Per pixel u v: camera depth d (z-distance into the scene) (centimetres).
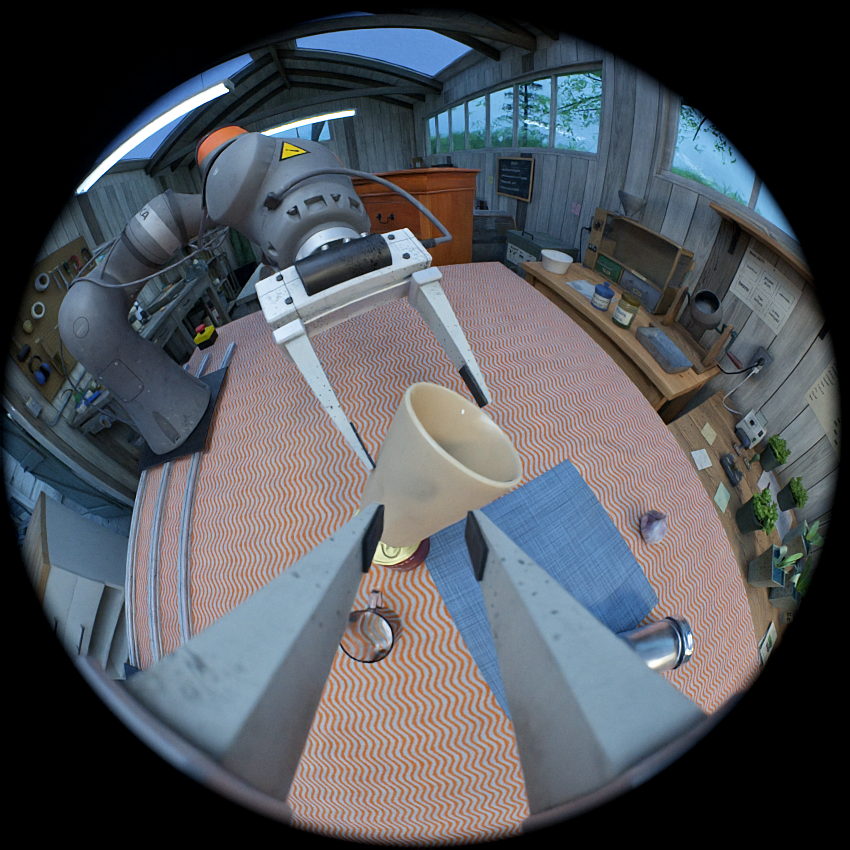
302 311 15.7
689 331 72.8
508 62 52.5
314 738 17.1
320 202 14.5
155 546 31.7
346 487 41.2
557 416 46.9
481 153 150.0
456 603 30.0
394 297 20.2
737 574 20.9
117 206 67.3
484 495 12.3
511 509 37.3
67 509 48.3
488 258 164.5
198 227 29.6
